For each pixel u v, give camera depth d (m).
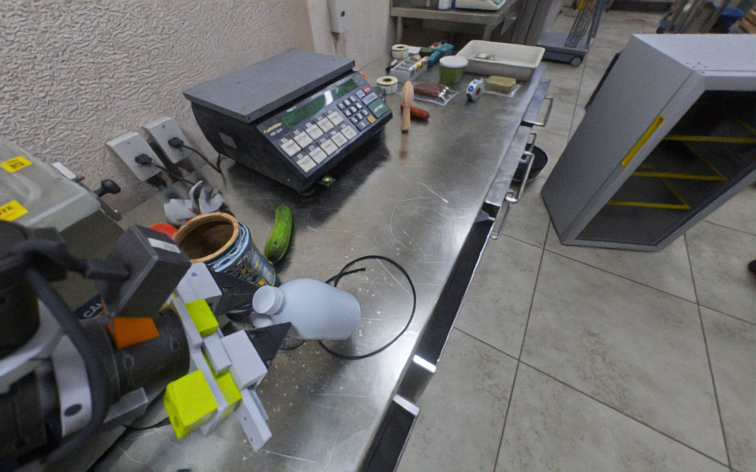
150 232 0.170
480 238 0.725
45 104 0.596
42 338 0.131
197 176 0.811
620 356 1.089
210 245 0.488
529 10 2.111
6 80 0.542
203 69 0.842
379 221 0.666
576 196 1.357
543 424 0.952
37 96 0.583
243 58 0.937
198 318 0.205
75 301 0.278
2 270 0.105
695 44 0.986
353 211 0.692
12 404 0.132
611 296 1.259
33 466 0.145
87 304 0.287
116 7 0.634
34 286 0.116
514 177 1.709
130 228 0.164
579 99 2.587
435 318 0.576
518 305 1.244
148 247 0.153
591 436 0.926
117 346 0.168
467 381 1.048
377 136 0.901
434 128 0.953
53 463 0.319
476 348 1.126
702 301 1.230
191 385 0.176
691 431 0.927
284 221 0.624
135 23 0.672
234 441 0.390
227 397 0.193
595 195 1.221
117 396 0.161
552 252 1.435
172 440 0.393
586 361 1.081
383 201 0.713
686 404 0.977
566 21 4.442
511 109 1.028
